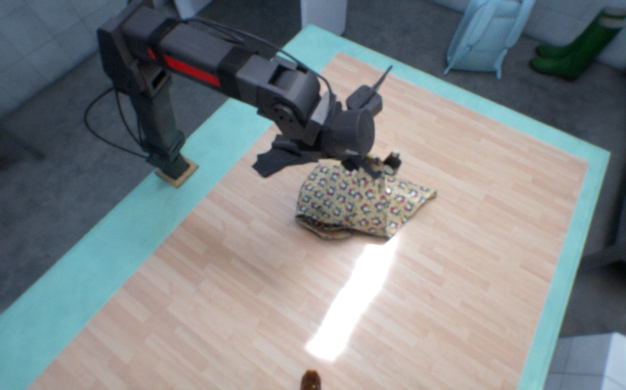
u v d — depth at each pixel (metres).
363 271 0.704
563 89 1.986
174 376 0.611
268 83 0.403
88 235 0.741
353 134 0.413
